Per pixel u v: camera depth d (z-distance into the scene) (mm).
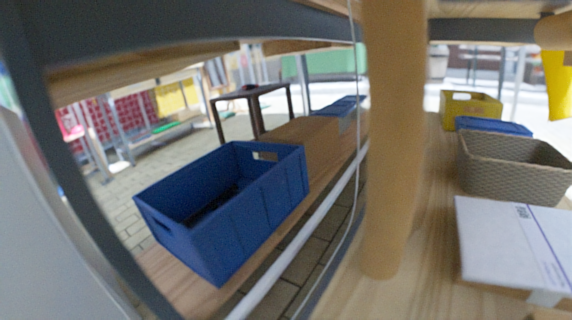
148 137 1914
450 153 755
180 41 271
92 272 317
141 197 526
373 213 319
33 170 319
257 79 6305
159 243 560
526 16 495
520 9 429
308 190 684
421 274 359
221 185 766
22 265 262
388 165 267
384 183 282
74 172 185
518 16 514
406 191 276
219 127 1107
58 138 166
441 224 457
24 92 132
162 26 243
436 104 2121
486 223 360
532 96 1724
